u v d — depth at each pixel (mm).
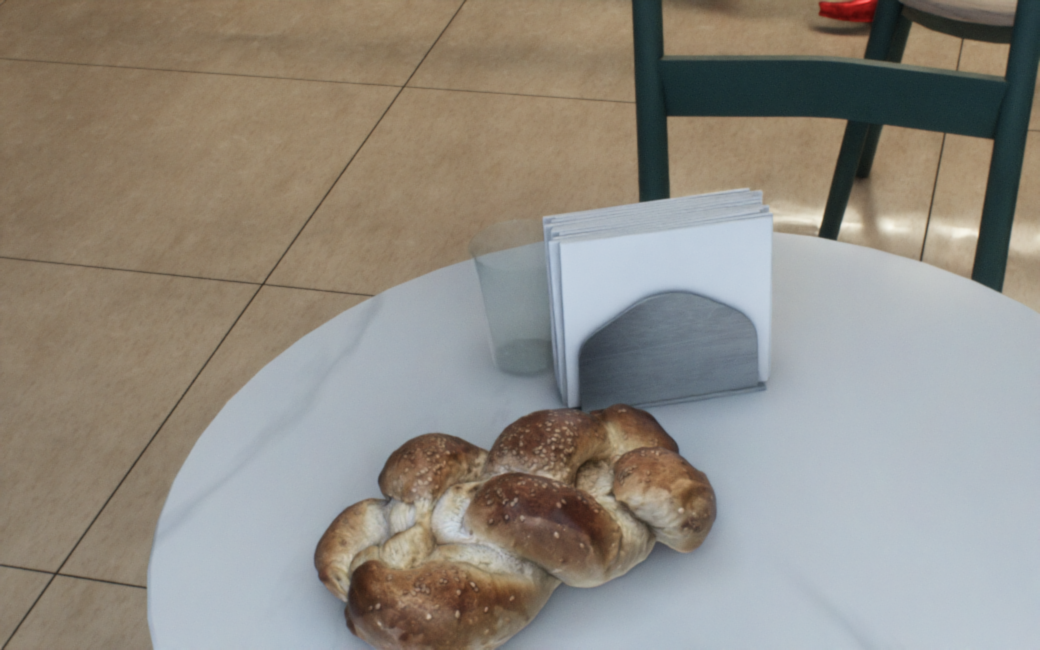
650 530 960
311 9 3369
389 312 1208
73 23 3396
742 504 1020
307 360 1169
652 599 962
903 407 1083
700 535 957
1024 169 2700
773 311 1176
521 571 930
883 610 942
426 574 909
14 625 2034
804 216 2635
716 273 1060
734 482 1036
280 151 2917
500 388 1128
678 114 1616
